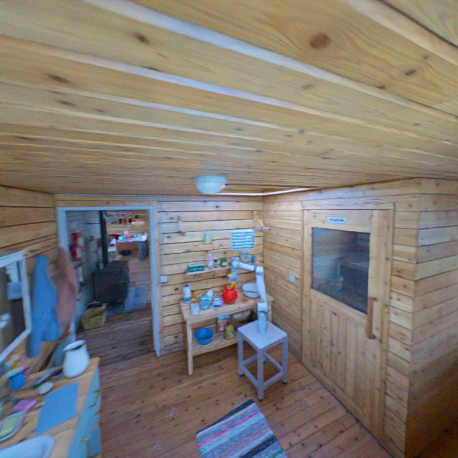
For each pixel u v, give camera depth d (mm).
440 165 934
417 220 1308
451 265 1533
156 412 1875
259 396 1963
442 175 1253
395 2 182
